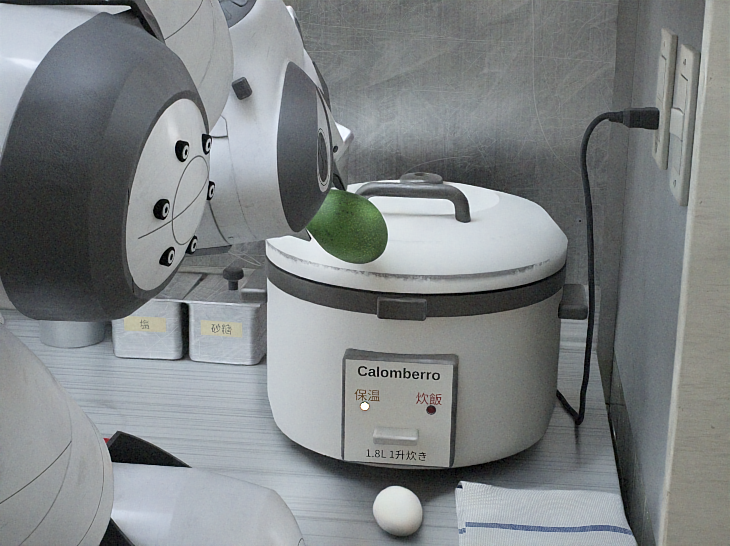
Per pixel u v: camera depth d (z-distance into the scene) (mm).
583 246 1569
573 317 1240
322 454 1268
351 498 1174
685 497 987
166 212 420
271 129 799
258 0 800
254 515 671
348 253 1092
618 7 1489
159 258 431
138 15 456
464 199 1172
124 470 696
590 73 1512
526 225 1204
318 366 1191
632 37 1503
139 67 417
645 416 1224
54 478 518
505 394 1191
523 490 1162
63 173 397
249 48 799
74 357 1527
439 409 1149
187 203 432
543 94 1525
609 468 1248
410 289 1137
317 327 1182
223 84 607
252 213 807
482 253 1151
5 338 496
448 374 1139
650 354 1208
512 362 1187
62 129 398
